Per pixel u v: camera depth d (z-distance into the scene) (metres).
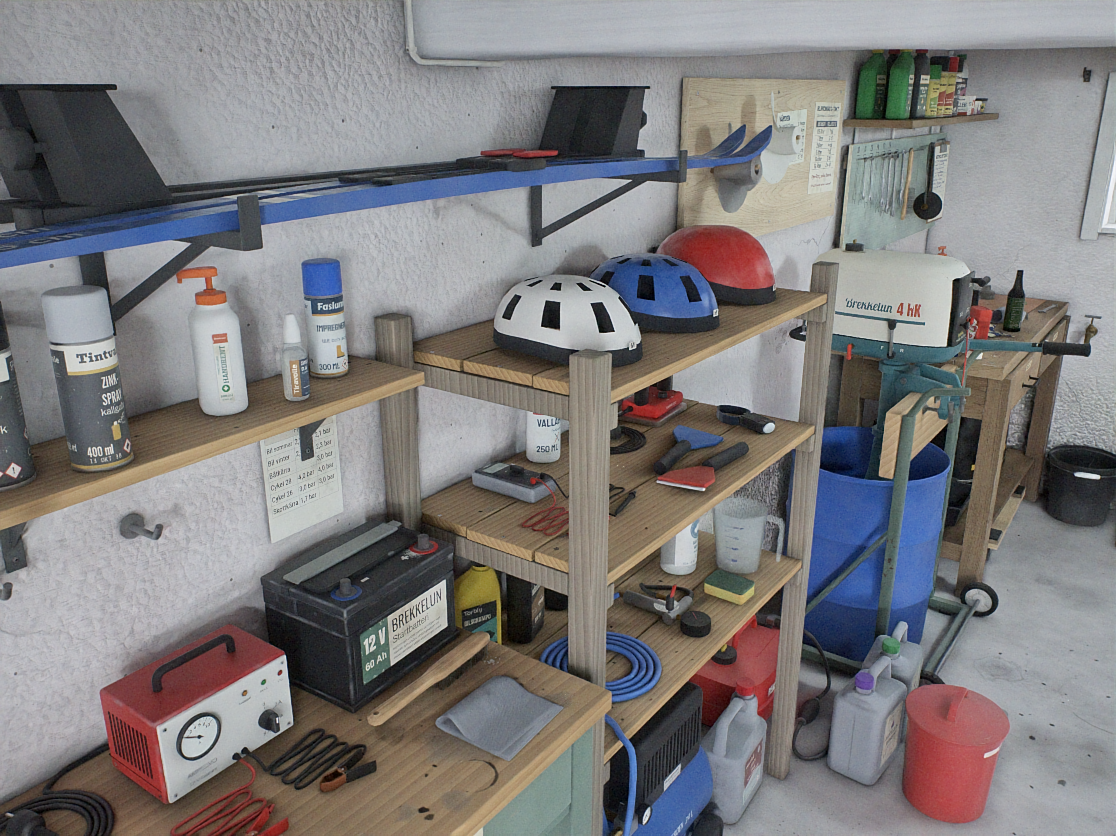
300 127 1.368
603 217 2.057
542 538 1.585
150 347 1.243
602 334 1.470
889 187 3.377
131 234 0.869
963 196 4.036
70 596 1.220
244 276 1.340
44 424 1.150
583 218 1.995
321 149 1.406
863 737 2.381
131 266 1.201
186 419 1.222
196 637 1.394
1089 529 3.832
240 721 1.240
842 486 2.779
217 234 0.968
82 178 0.953
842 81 2.951
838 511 2.808
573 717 1.356
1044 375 3.921
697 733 2.052
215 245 0.975
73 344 1.005
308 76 1.363
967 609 3.165
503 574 2.009
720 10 1.182
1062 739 2.596
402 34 1.490
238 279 1.334
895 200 3.576
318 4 1.353
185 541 1.346
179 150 1.222
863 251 2.819
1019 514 3.967
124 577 1.278
